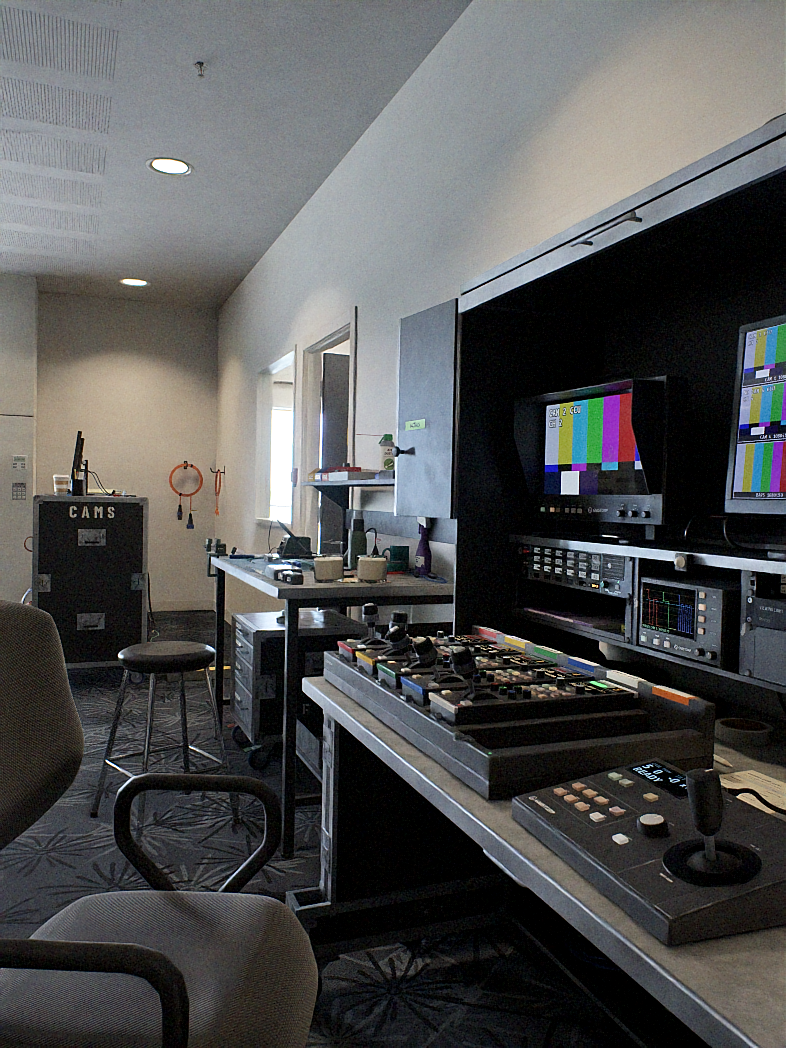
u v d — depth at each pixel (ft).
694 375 6.141
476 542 6.786
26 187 16.469
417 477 7.237
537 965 6.869
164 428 26.585
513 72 9.013
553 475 6.541
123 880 8.203
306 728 10.135
